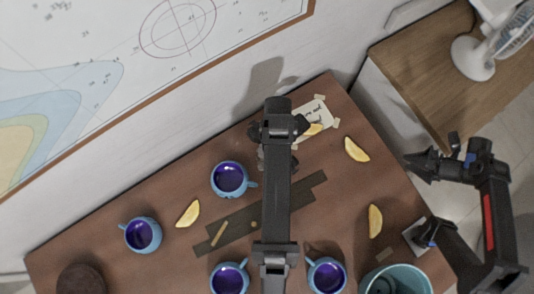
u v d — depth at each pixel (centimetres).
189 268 85.5
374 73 110.2
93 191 81.6
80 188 75.6
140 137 72.8
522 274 43.3
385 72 103.6
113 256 86.6
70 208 81.5
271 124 60.0
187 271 85.3
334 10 71.8
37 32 31.4
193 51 53.5
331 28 79.3
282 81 92.1
